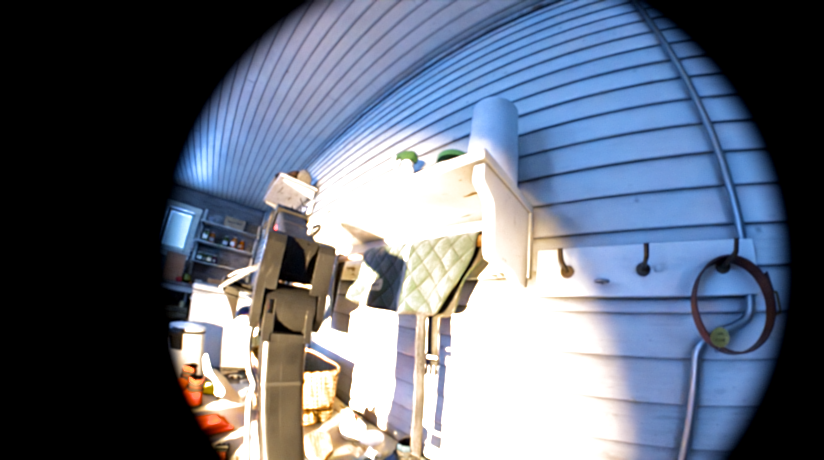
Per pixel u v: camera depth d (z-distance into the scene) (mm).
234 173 1884
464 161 335
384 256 542
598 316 386
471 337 510
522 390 427
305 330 236
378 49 875
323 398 570
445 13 715
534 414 398
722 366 253
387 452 492
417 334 434
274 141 1492
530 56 618
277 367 207
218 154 1514
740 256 234
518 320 465
